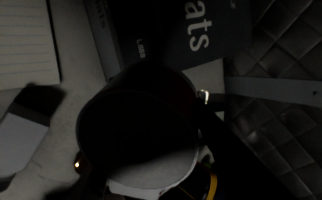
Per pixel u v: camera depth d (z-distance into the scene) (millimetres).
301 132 369
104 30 248
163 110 82
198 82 419
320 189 369
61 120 290
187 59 281
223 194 419
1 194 265
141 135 90
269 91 396
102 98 85
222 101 468
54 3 263
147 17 239
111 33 233
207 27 291
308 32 317
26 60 250
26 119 223
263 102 415
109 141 95
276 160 427
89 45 294
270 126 417
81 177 106
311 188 382
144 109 84
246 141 480
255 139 457
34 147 234
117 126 90
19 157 229
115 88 84
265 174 56
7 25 235
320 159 354
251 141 468
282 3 336
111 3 215
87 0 264
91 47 296
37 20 250
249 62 416
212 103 429
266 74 393
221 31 307
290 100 367
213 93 448
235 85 459
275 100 393
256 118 439
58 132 291
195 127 89
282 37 351
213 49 304
